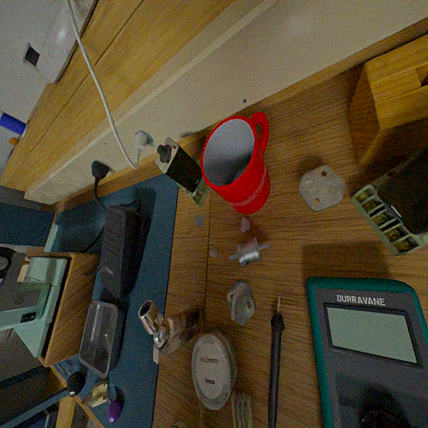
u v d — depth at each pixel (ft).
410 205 0.375
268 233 0.699
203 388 0.592
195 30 0.584
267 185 0.673
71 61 0.693
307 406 0.503
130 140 0.954
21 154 1.354
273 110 0.840
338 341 0.417
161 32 0.593
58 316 1.155
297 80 0.609
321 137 0.678
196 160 0.957
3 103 1.678
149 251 1.087
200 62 0.565
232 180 0.849
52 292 1.197
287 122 0.780
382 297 0.395
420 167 0.313
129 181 1.511
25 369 3.026
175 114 0.771
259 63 0.561
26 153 1.338
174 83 0.636
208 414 0.651
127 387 0.900
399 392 0.348
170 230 1.026
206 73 0.598
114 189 1.645
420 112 0.384
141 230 1.083
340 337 0.416
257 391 0.582
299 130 0.737
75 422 3.617
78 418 3.670
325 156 0.651
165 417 0.746
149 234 1.133
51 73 0.710
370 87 0.455
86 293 1.314
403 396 0.344
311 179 0.566
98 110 0.919
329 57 0.538
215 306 0.748
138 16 0.556
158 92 0.675
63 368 1.312
